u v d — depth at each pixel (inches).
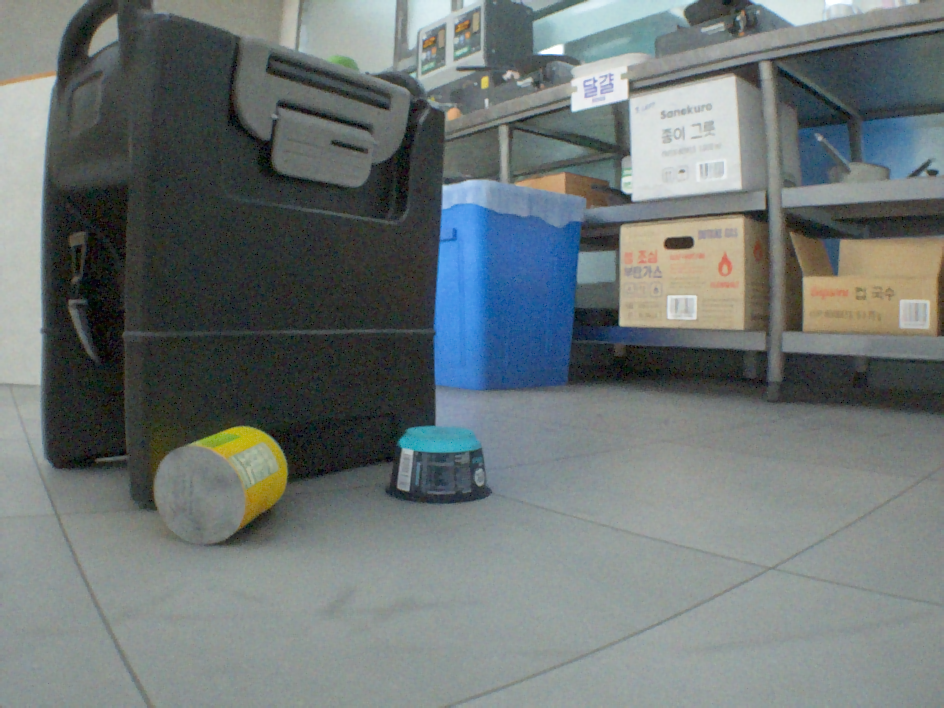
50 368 27.68
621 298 72.23
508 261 69.48
